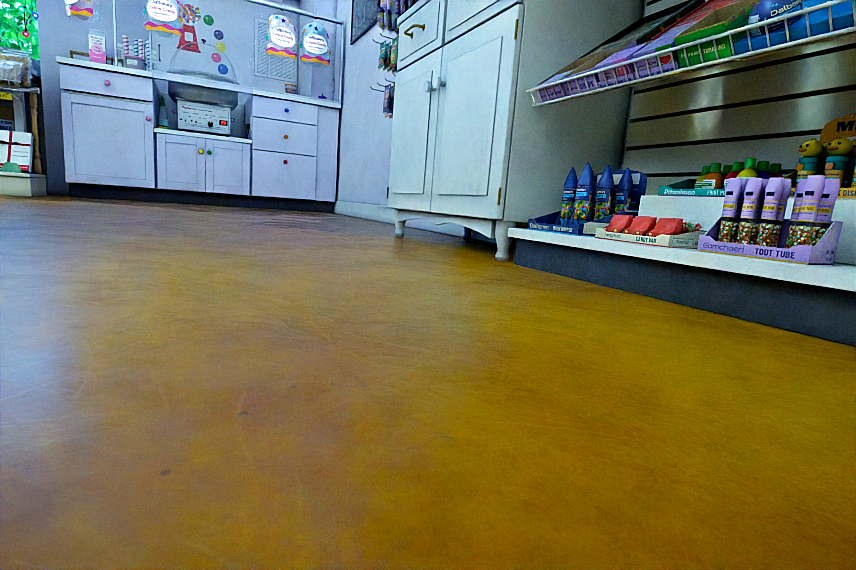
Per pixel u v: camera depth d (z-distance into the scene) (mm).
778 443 306
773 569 192
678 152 1180
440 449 266
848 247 719
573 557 190
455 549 190
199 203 3668
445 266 1073
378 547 187
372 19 3218
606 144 1323
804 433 325
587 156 1301
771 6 667
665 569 187
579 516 216
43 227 1243
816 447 305
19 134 3005
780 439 312
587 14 1211
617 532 207
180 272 749
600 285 959
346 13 3809
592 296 819
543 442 284
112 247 970
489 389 361
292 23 4525
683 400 368
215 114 3652
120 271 719
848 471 277
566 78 1023
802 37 645
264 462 240
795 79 949
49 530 183
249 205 3831
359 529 197
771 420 343
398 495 222
